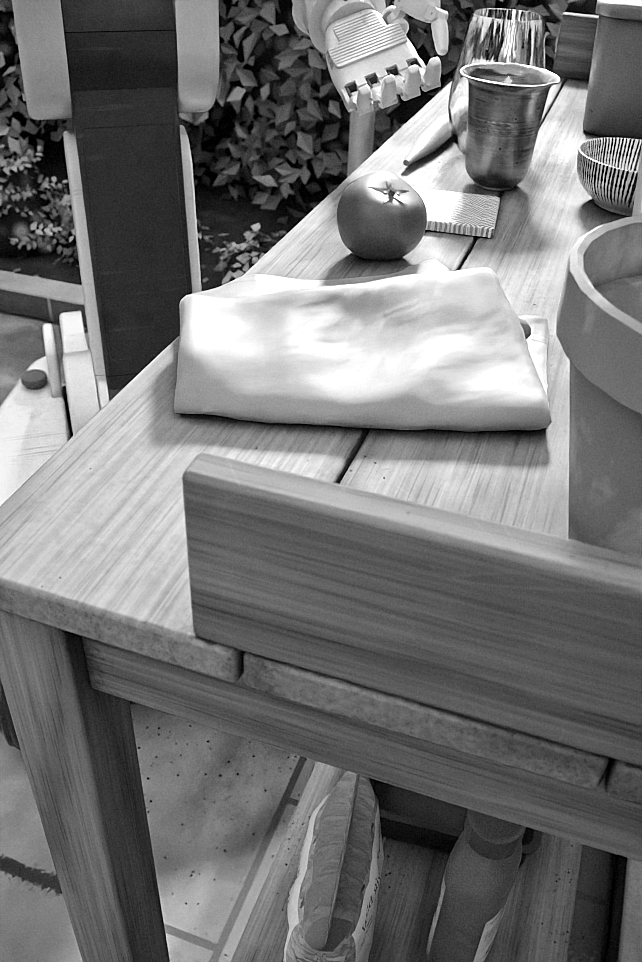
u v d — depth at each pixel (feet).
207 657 1.124
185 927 3.533
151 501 1.337
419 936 2.768
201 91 2.995
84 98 2.887
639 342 0.910
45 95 2.855
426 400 1.490
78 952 3.432
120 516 1.306
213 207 9.733
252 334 1.624
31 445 4.065
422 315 1.648
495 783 1.172
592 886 3.730
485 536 0.890
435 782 1.213
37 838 3.821
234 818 3.942
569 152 2.923
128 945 1.826
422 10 2.514
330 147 8.852
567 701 0.955
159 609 1.155
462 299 1.680
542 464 1.452
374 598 0.965
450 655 0.975
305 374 1.522
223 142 9.587
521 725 1.001
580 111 3.389
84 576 1.200
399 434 1.509
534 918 2.826
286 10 8.222
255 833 3.886
